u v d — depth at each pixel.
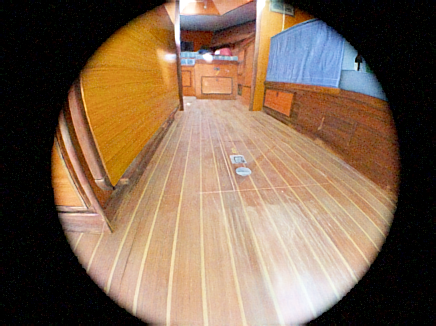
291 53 1.043
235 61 2.284
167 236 0.349
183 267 0.289
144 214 0.401
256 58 1.476
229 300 0.242
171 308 0.223
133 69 0.371
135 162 0.372
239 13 2.256
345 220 0.400
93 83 0.216
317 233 0.366
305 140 0.964
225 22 2.801
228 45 3.135
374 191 0.515
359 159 0.633
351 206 0.448
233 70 2.364
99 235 0.330
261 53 1.462
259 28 1.331
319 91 0.823
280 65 1.225
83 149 0.219
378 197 0.484
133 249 0.312
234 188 0.516
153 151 0.702
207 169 0.615
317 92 0.848
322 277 0.271
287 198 0.480
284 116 1.241
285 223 0.394
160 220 0.388
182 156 0.706
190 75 2.751
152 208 0.422
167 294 0.243
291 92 1.111
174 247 0.326
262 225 0.388
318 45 0.767
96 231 0.327
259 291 0.255
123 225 0.364
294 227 0.383
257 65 1.519
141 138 0.438
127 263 0.283
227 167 0.644
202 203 0.449
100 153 0.246
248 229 0.376
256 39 1.382
